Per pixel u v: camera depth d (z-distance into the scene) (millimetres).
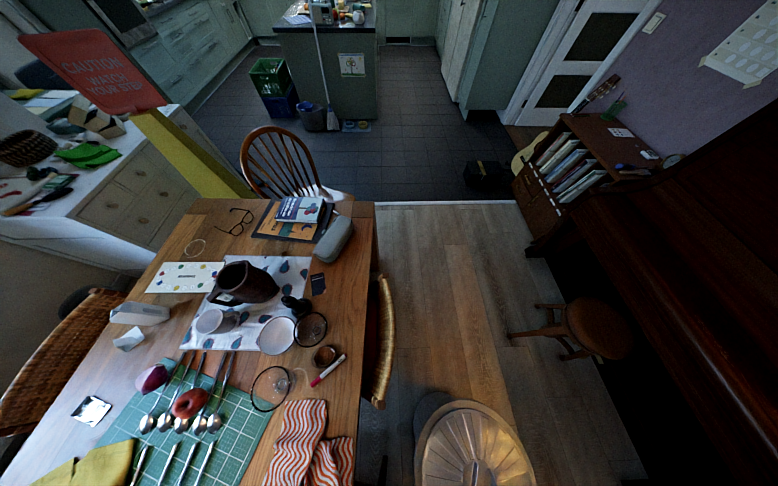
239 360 646
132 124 1230
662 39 1174
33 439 546
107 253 1207
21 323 1096
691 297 726
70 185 959
